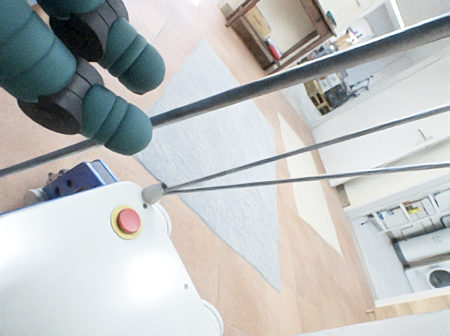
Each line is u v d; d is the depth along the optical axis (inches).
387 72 359.40
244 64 106.16
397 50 3.30
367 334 9.10
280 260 56.51
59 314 10.36
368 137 128.66
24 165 7.65
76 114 2.57
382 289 117.29
